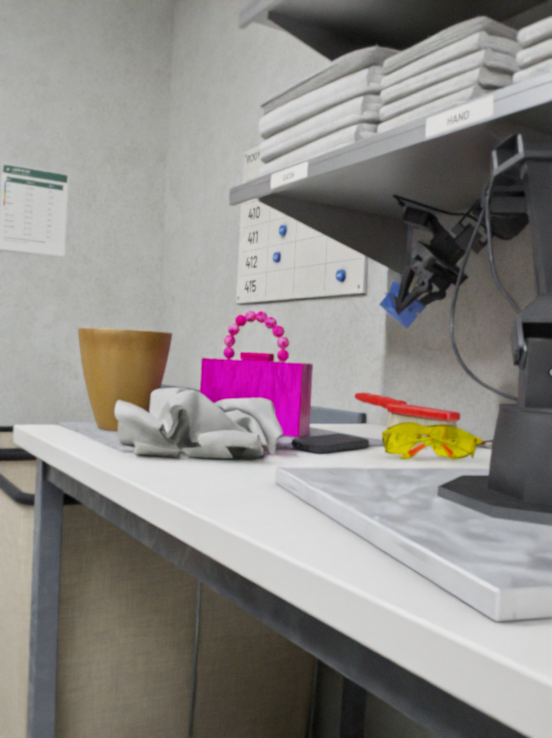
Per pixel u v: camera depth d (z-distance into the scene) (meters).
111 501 0.878
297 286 1.868
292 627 0.533
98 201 2.548
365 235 1.470
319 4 1.301
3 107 2.367
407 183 1.221
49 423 2.489
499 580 0.382
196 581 1.444
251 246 2.081
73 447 0.948
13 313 2.412
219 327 2.259
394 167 1.126
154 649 1.406
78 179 2.508
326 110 1.173
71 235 2.503
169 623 1.419
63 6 2.454
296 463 0.909
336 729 1.679
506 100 0.808
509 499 0.577
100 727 1.360
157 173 2.659
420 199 1.332
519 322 0.623
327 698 1.714
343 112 1.114
